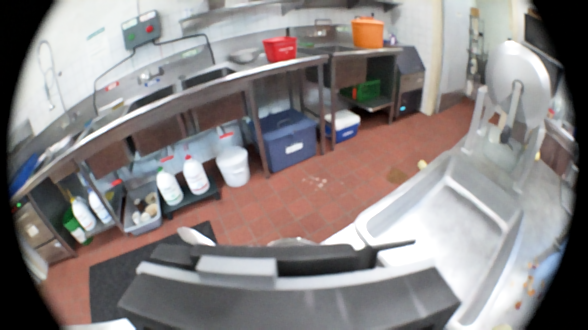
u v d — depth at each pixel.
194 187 1.617
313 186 1.780
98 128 1.295
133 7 1.096
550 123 0.651
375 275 0.057
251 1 1.503
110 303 0.889
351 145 2.180
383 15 2.346
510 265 0.169
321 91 1.722
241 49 1.779
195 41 1.577
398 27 2.397
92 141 0.951
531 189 0.324
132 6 1.085
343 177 1.828
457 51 2.215
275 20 1.821
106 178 1.644
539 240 0.207
